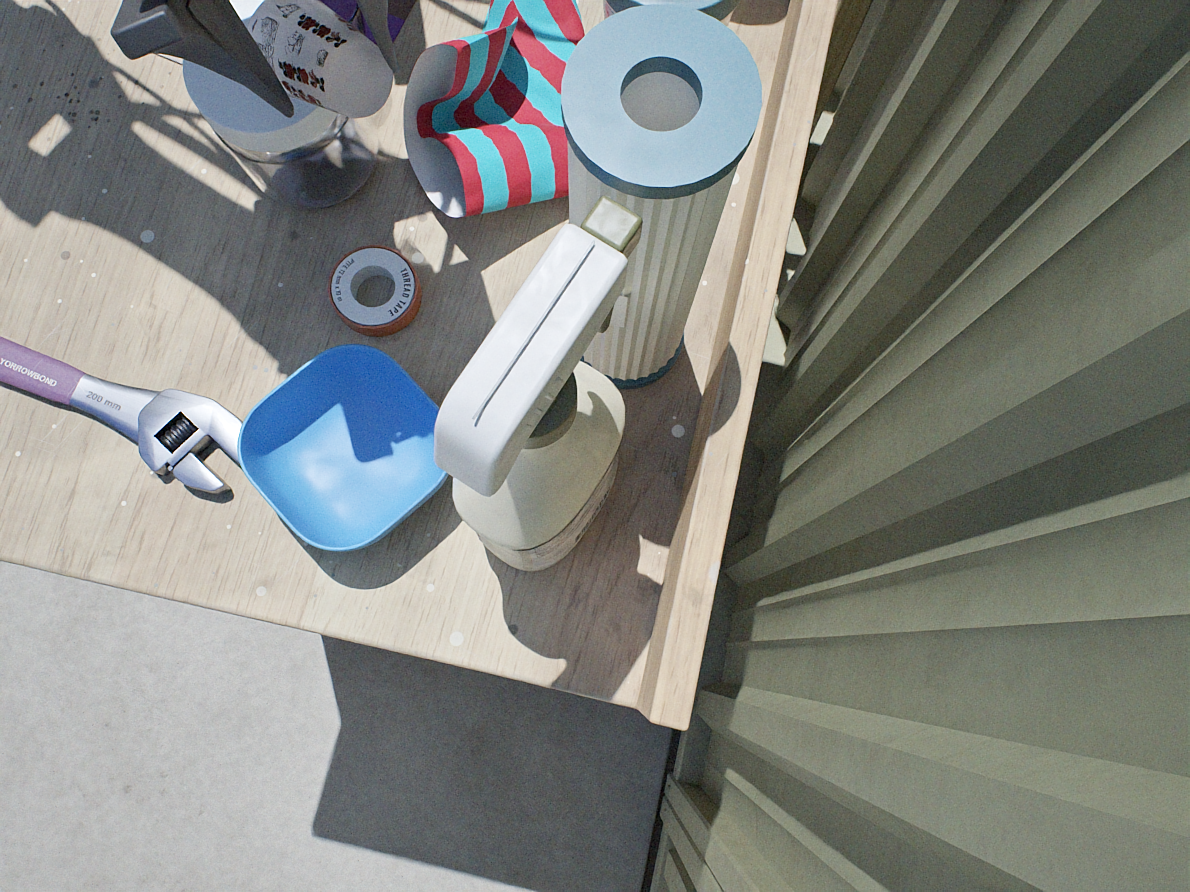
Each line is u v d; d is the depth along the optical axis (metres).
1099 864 0.293
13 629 1.381
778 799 0.817
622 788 1.335
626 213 0.297
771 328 1.387
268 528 0.547
